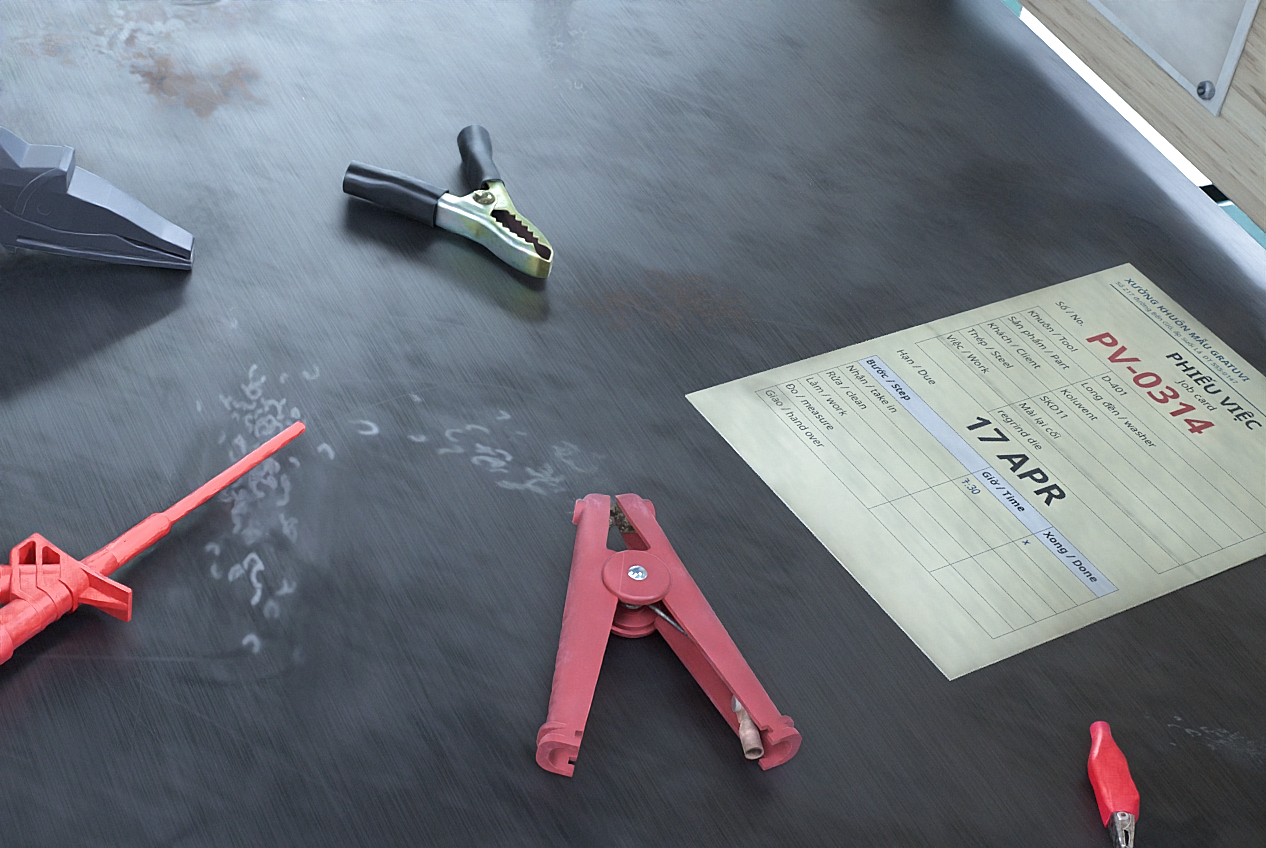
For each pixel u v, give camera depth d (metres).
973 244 0.900
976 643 0.726
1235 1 0.886
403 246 0.844
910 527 0.764
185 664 0.671
